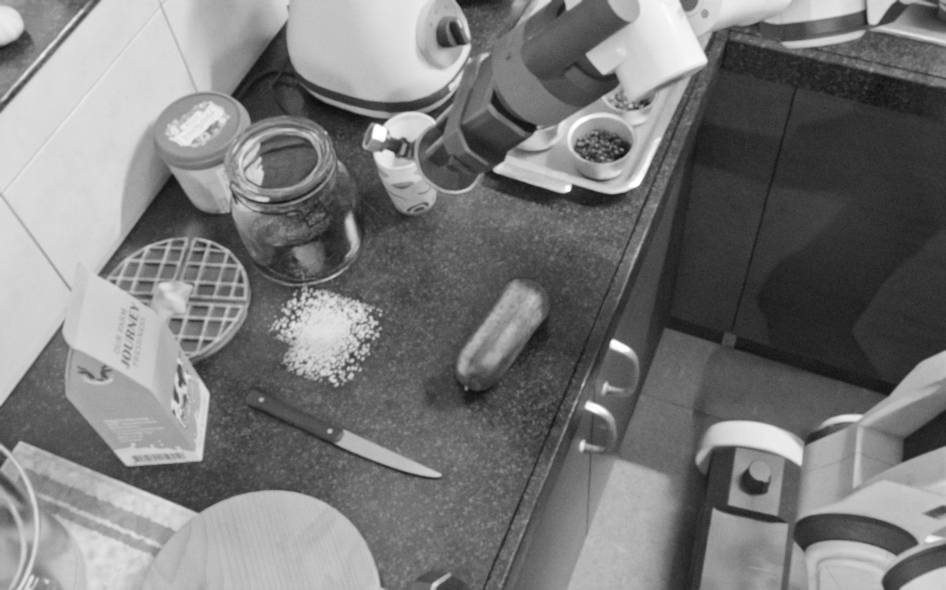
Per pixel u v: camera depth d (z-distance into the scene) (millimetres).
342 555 971
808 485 1248
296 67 1324
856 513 1182
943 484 1012
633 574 1835
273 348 1156
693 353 2079
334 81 1292
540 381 1113
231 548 981
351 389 1121
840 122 1460
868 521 1176
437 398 1109
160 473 1078
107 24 1113
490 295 1179
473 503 1040
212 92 1227
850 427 1218
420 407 1104
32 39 1033
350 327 1166
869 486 1121
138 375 939
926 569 748
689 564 1839
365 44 1239
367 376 1129
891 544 1179
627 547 1863
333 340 1157
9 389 1137
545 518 1259
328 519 992
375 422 1097
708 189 1685
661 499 1910
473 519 1030
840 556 1193
